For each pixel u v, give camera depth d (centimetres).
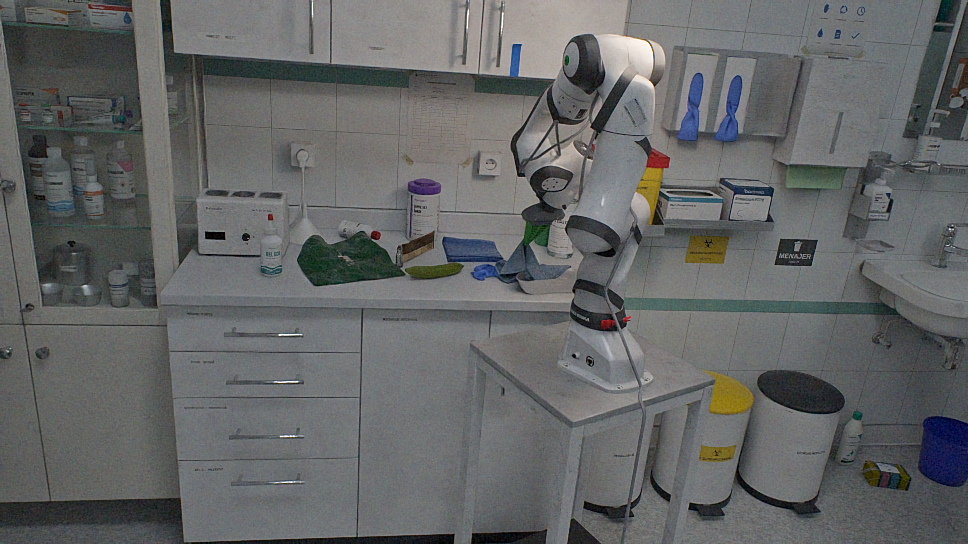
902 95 258.7
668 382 162.4
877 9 246.5
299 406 205.8
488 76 236.9
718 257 271.4
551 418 150.1
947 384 307.4
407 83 234.2
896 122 262.1
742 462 281.9
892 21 248.7
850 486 287.4
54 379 209.3
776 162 261.3
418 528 226.3
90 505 243.4
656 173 236.8
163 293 186.8
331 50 197.2
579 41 147.3
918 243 281.1
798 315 285.4
